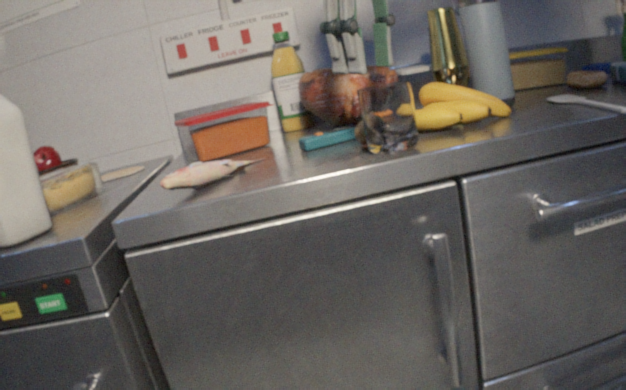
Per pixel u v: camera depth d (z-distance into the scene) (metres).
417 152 0.715
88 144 1.323
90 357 0.666
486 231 0.741
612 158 0.740
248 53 1.287
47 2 1.220
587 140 0.724
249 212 0.692
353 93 1.020
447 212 0.728
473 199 0.728
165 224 0.683
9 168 0.638
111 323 0.660
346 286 0.735
